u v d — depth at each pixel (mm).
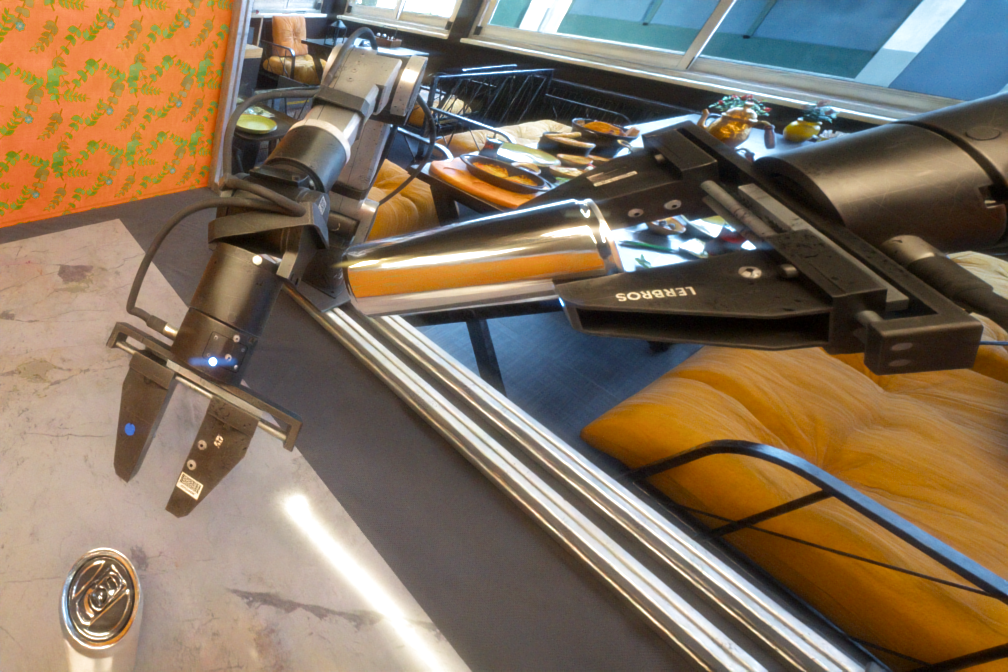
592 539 423
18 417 530
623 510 450
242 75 1875
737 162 210
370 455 517
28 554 409
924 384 1095
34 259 800
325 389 595
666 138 235
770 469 855
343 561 420
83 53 788
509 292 235
